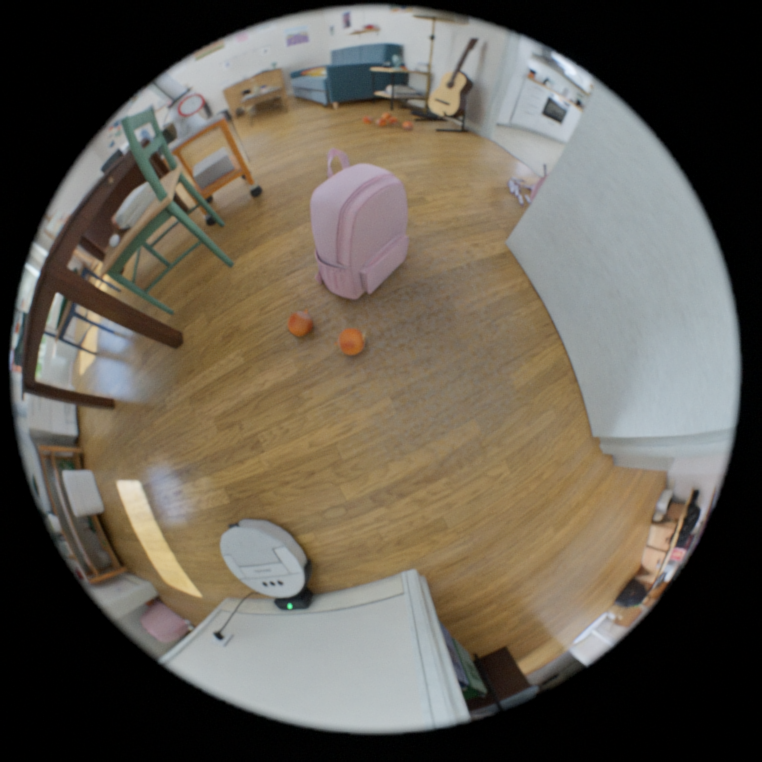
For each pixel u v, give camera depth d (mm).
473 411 653
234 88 860
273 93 918
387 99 1297
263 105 1064
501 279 742
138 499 570
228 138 460
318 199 405
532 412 646
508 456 621
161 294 775
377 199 408
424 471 622
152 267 825
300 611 426
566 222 436
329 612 422
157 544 522
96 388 687
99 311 293
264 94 874
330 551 571
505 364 679
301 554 530
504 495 595
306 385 676
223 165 603
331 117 1134
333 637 298
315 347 699
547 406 648
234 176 672
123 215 261
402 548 571
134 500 566
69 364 712
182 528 562
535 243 616
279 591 456
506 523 573
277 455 635
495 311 716
